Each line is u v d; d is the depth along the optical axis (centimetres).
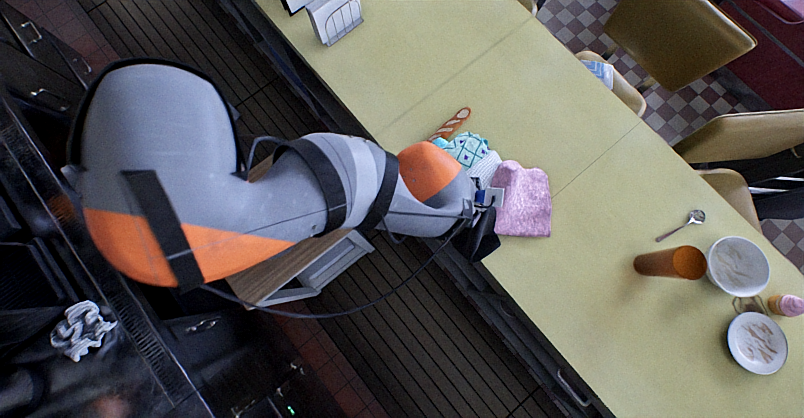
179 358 92.8
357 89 102.7
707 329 89.5
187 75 31.5
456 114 98.8
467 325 179.5
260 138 37.6
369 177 42.6
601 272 92.3
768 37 175.1
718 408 85.8
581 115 101.3
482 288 136.8
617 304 90.7
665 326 89.6
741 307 90.6
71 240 97.5
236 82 206.6
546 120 100.9
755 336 88.4
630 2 117.3
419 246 187.6
